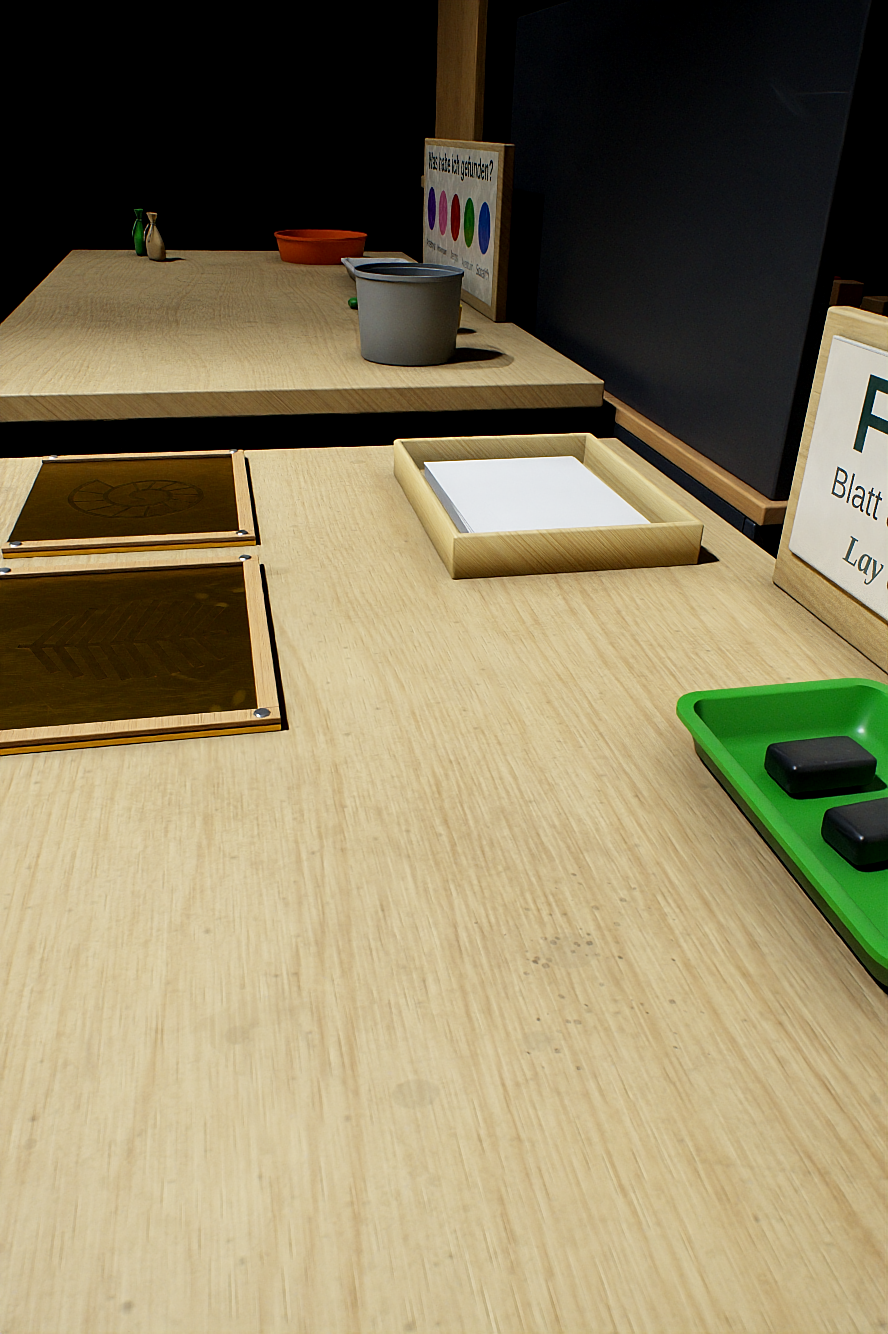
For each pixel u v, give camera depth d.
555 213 1.328
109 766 0.514
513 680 0.606
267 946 0.405
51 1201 0.307
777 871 0.455
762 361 0.853
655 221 1.034
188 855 0.454
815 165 0.758
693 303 0.967
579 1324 0.280
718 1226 0.306
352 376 1.104
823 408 0.661
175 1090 0.344
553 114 1.305
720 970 0.400
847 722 0.555
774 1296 0.288
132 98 3.808
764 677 0.619
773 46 0.800
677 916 0.427
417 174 4.093
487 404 1.102
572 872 0.451
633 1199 0.313
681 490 0.941
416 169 4.138
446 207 1.662
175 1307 0.281
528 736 0.551
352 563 0.761
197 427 3.563
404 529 0.829
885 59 4.338
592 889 0.441
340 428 3.600
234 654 0.615
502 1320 0.280
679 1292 0.288
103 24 3.679
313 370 1.126
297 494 0.900
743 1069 0.358
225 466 0.950
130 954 0.399
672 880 0.448
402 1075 0.352
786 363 0.817
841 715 0.554
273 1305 0.282
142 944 0.404
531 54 1.372
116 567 0.719
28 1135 0.327
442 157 1.662
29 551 0.752
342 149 4.044
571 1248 0.299
